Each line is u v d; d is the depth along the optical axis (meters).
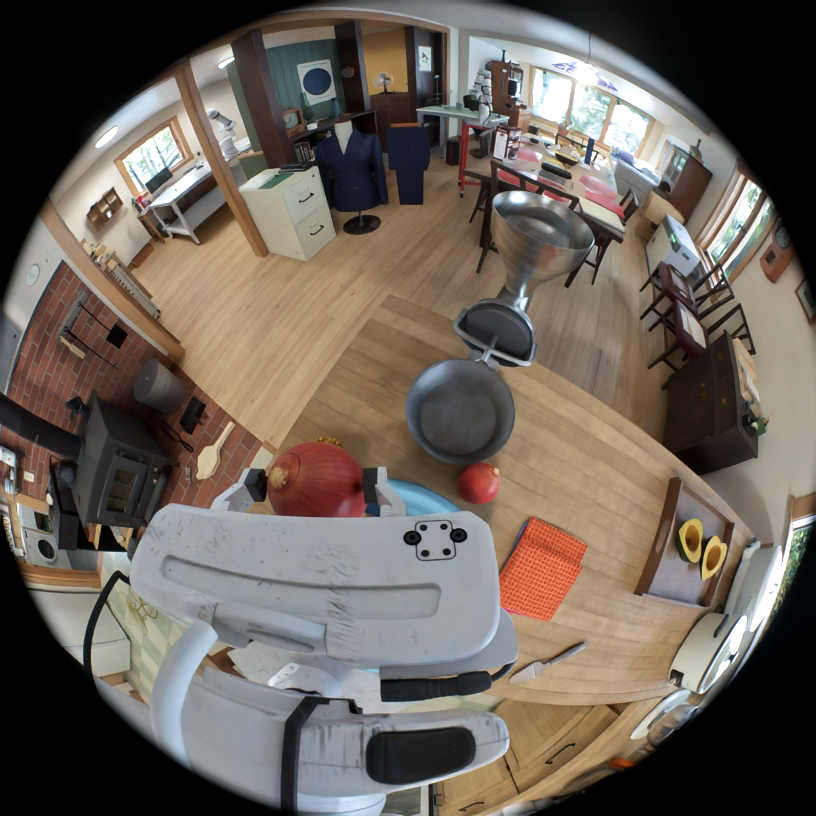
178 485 1.404
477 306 0.401
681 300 1.247
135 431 1.162
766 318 0.476
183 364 1.707
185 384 1.646
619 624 0.368
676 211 1.405
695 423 0.967
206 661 0.682
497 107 2.344
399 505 0.147
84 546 0.705
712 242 1.125
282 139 1.189
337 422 0.551
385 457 0.526
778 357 0.390
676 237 1.297
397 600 0.096
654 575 0.359
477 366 0.531
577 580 0.425
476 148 2.741
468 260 1.878
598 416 0.534
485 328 0.412
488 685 0.067
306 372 1.616
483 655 0.080
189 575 0.092
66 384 0.711
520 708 0.702
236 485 0.157
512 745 0.468
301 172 1.346
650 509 0.454
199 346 1.749
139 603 1.011
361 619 0.087
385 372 0.582
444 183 2.337
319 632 0.079
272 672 0.458
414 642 0.078
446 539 0.119
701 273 1.337
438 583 0.101
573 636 0.378
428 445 0.507
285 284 1.878
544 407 0.546
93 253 1.378
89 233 1.212
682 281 1.308
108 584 0.067
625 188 2.424
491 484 0.431
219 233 2.315
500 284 1.793
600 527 0.457
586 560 0.437
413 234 2.000
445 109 1.649
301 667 0.463
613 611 0.384
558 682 0.334
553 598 0.402
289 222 1.556
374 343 0.606
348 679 0.464
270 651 0.485
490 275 1.823
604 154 3.240
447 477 0.510
